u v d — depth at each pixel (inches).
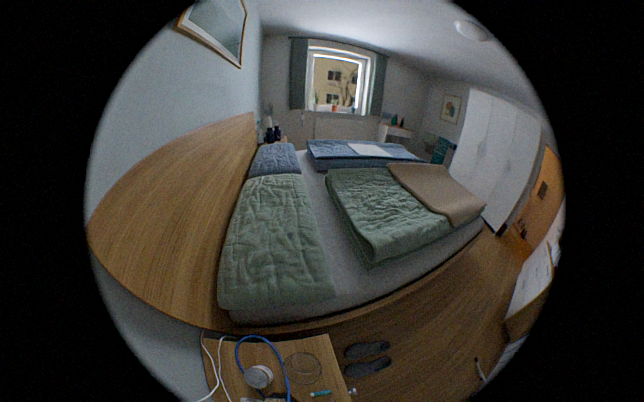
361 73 80.86
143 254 4.35
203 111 15.16
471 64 22.61
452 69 43.21
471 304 24.49
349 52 64.04
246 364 7.10
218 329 10.53
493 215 48.99
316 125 95.45
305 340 10.51
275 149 46.13
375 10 17.77
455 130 80.40
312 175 42.66
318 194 34.75
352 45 57.53
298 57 58.97
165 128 7.68
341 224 27.52
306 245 17.57
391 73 78.15
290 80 69.83
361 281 18.71
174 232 8.95
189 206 12.12
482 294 25.52
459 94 60.76
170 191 8.80
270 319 15.17
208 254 14.75
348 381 15.38
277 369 7.47
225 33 9.62
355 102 93.40
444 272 36.85
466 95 54.70
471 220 28.56
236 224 19.29
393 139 111.98
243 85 33.34
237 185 30.54
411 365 16.04
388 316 28.37
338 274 19.53
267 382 5.25
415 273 20.77
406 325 25.59
